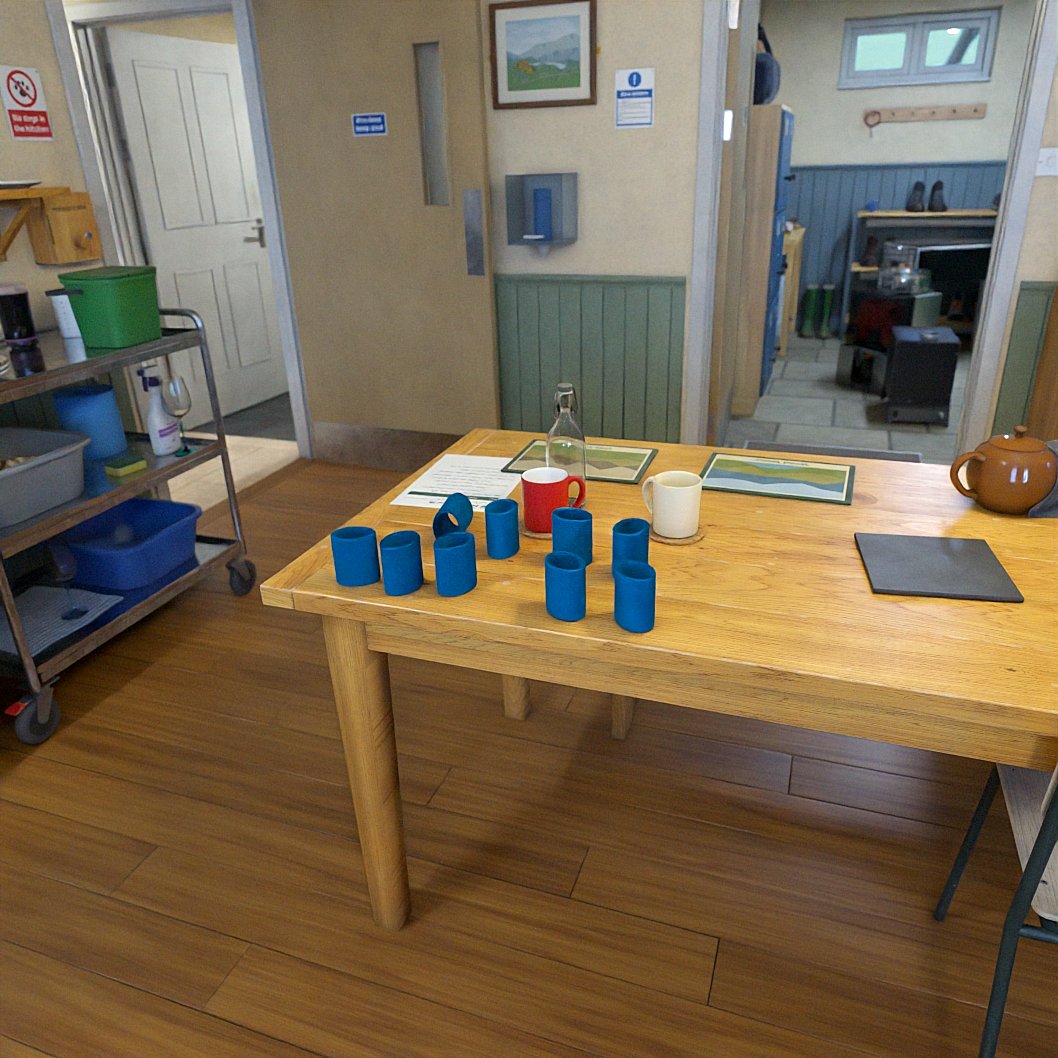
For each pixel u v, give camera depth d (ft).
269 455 14.027
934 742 3.533
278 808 6.310
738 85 10.477
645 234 10.956
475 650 4.181
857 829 5.943
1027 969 4.897
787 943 5.104
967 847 4.829
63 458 7.172
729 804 6.208
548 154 10.979
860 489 5.206
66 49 8.570
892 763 6.568
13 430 7.747
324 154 11.480
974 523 4.689
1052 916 3.480
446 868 5.733
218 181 15.324
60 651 7.224
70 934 5.323
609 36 10.200
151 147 13.897
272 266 12.671
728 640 3.642
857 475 5.430
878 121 19.706
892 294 15.862
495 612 3.928
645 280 11.111
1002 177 19.505
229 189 15.591
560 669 4.048
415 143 10.905
